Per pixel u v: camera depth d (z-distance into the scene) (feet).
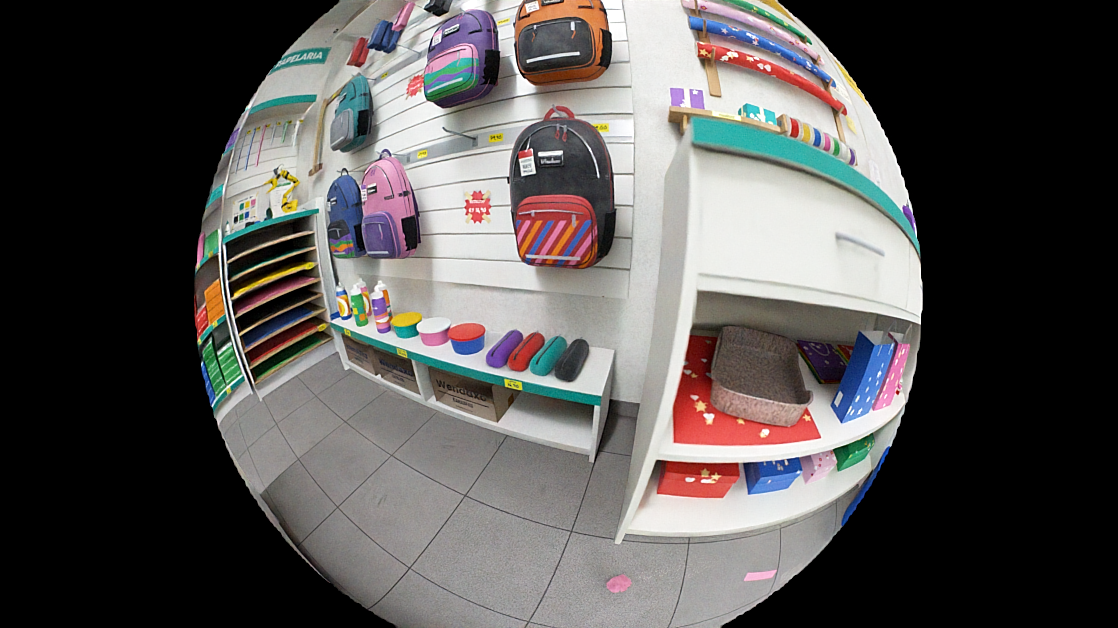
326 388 3.472
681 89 1.938
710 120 0.749
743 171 0.821
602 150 2.075
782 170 0.755
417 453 2.686
